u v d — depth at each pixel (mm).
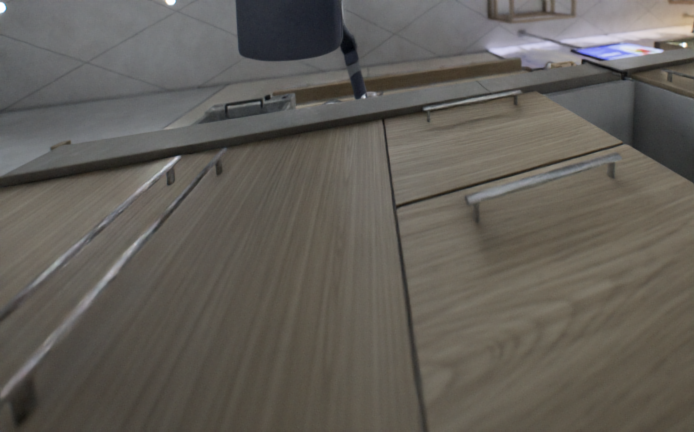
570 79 653
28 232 295
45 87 1682
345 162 391
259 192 339
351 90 1507
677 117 598
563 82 647
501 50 2536
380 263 244
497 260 242
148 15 1806
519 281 224
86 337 200
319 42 489
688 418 151
